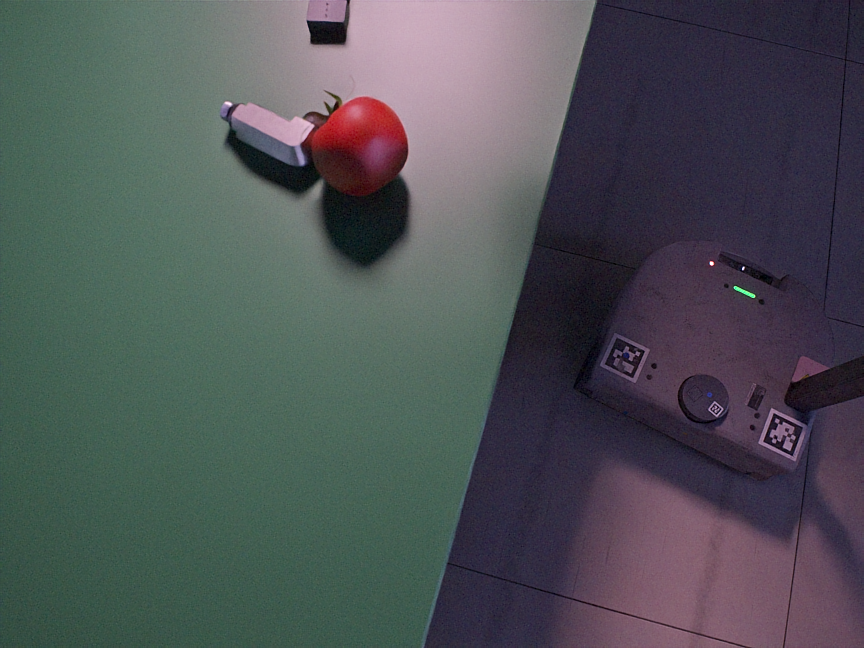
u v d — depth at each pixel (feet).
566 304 3.841
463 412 1.254
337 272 1.344
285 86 1.481
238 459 1.236
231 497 1.215
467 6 1.537
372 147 1.230
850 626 3.291
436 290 1.328
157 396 1.275
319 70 1.492
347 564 1.176
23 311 1.333
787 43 4.360
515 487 3.540
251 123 1.357
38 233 1.386
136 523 1.204
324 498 1.212
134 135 1.452
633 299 3.290
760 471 3.234
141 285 1.345
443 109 1.453
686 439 3.371
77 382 1.286
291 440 1.245
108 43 1.530
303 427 1.251
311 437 1.245
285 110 1.462
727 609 3.333
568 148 4.147
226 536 1.195
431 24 1.524
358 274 1.341
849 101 4.217
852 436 3.578
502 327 1.302
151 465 1.236
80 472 1.234
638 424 3.626
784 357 3.185
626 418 3.637
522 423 3.641
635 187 4.057
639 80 4.289
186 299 1.333
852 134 4.143
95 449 1.246
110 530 1.201
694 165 4.095
